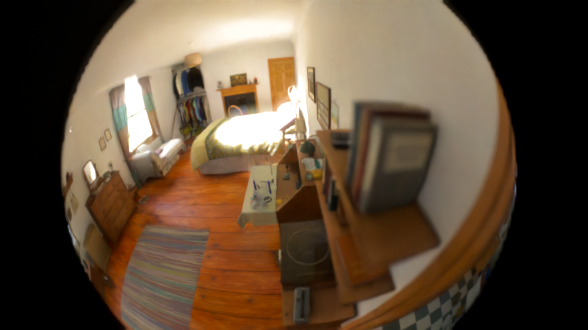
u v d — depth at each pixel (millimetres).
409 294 319
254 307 1372
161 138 4074
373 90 571
